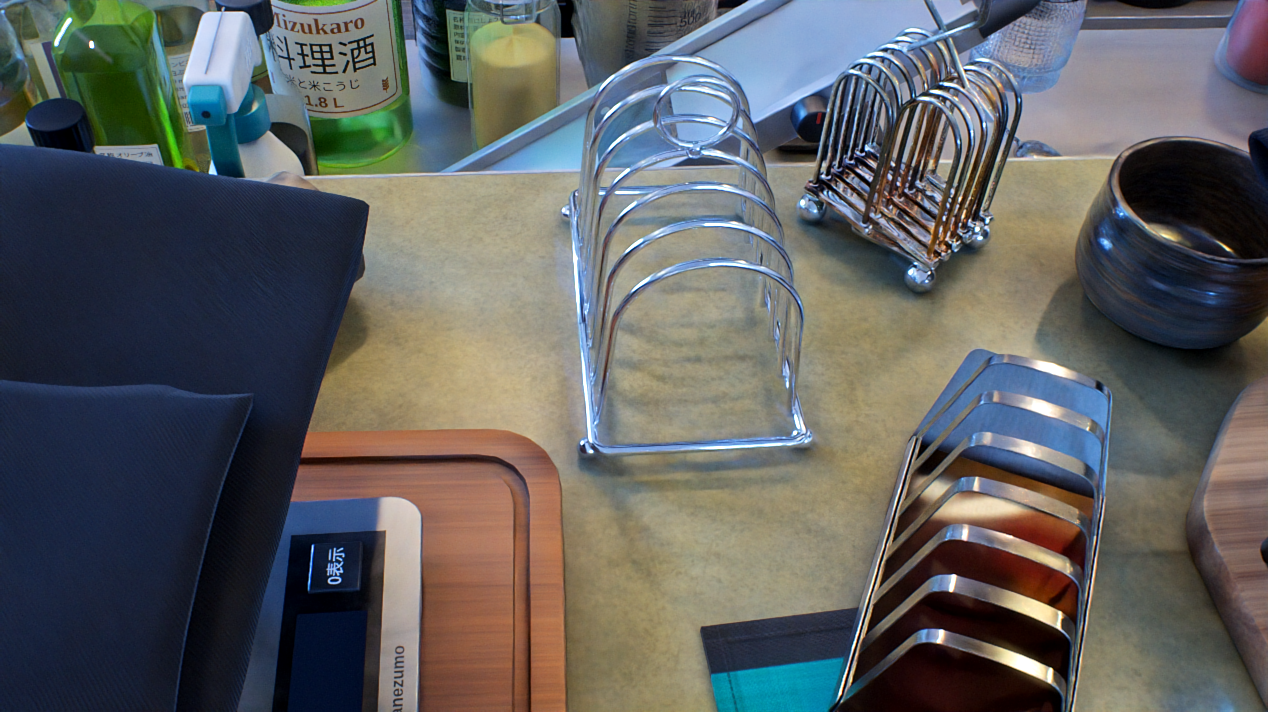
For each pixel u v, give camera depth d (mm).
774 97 752
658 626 467
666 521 499
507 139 865
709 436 531
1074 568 407
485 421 530
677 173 651
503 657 433
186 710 287
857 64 562
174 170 429
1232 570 473
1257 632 456
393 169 951
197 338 371
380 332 563
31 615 297
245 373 362
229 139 633
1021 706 446
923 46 550
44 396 349
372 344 558
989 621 470
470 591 450
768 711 441
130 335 370
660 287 592
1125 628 476
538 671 430
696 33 816
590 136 569
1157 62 1102
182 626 294
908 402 549
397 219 616
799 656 457
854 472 521
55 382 359
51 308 374
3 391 350
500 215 622
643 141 797
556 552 464
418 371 548
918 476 515
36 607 298
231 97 615
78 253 388
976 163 555
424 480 483
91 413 344
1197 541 493
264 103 668
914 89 555
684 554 489
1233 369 572
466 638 437
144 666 287
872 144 636
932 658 458
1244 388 564
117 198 408
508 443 498
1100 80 1078
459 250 603
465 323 569
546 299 582
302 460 489
